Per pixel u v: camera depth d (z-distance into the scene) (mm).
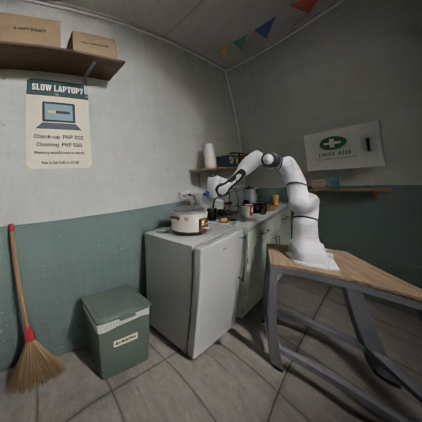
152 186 1424
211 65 1958
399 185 1083
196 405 683
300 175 819
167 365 882
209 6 1211
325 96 1280
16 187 1032
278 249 954
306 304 1148
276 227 1328
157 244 1195
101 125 1273
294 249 812
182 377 796
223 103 1976
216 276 931
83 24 1262
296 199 785
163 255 1141
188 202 1189
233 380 756
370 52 1148
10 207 1013
